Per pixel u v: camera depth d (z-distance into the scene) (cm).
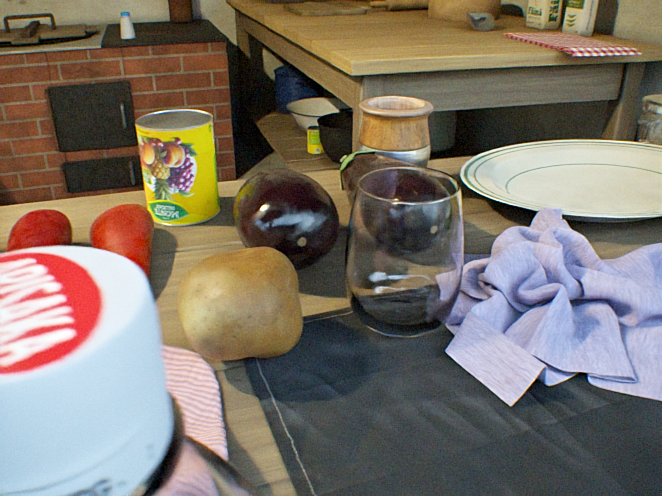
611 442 34.0
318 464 32.8
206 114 61.1
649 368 39.5
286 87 302.7
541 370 36.9
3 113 241.7
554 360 39.3
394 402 37.3
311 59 186.4
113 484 6.9
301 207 47.3
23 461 6.1
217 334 36.4
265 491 31.3
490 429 35.1
